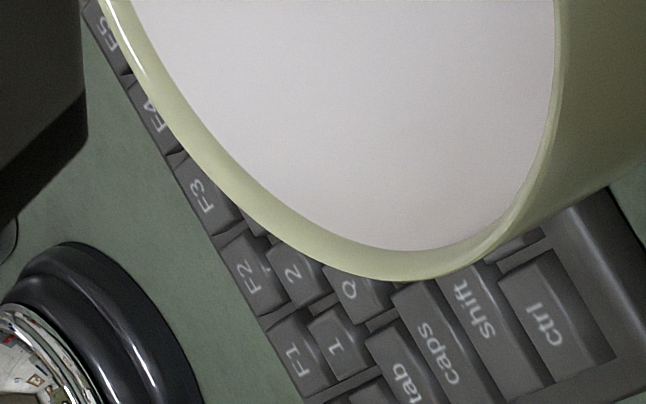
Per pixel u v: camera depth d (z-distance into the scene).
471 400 0.400
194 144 0.248
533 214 0.199
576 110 0.185
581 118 0.187
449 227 0.226
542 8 0.281
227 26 0.258
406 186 0.243
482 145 0.251
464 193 0.238
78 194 0.569
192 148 0.248
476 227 0.219
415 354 0.412
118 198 0.548
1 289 0.656
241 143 0.248
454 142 0.253
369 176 0.246
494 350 0.387
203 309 0.534
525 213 0.196
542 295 0.367
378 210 0.238
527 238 0.366
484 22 0.276
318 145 0.251
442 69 0.267
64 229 0.589
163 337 0.554
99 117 0.535
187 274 0.532
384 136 0.254
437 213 0.233
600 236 0.360
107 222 0.561
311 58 0.261
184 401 0.555
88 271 0.564
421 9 0.273
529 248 0.373
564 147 0.189
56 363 0.547
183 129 0.248
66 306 0.559
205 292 0.528
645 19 0.186
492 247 0.202
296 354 0.449
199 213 0.457
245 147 0.248
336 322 0.429
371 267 0.224
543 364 0.381
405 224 0.232
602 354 0.365
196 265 0.525
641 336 0.358
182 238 0.525
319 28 0.264
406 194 0.241
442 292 0.398
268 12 0.262
